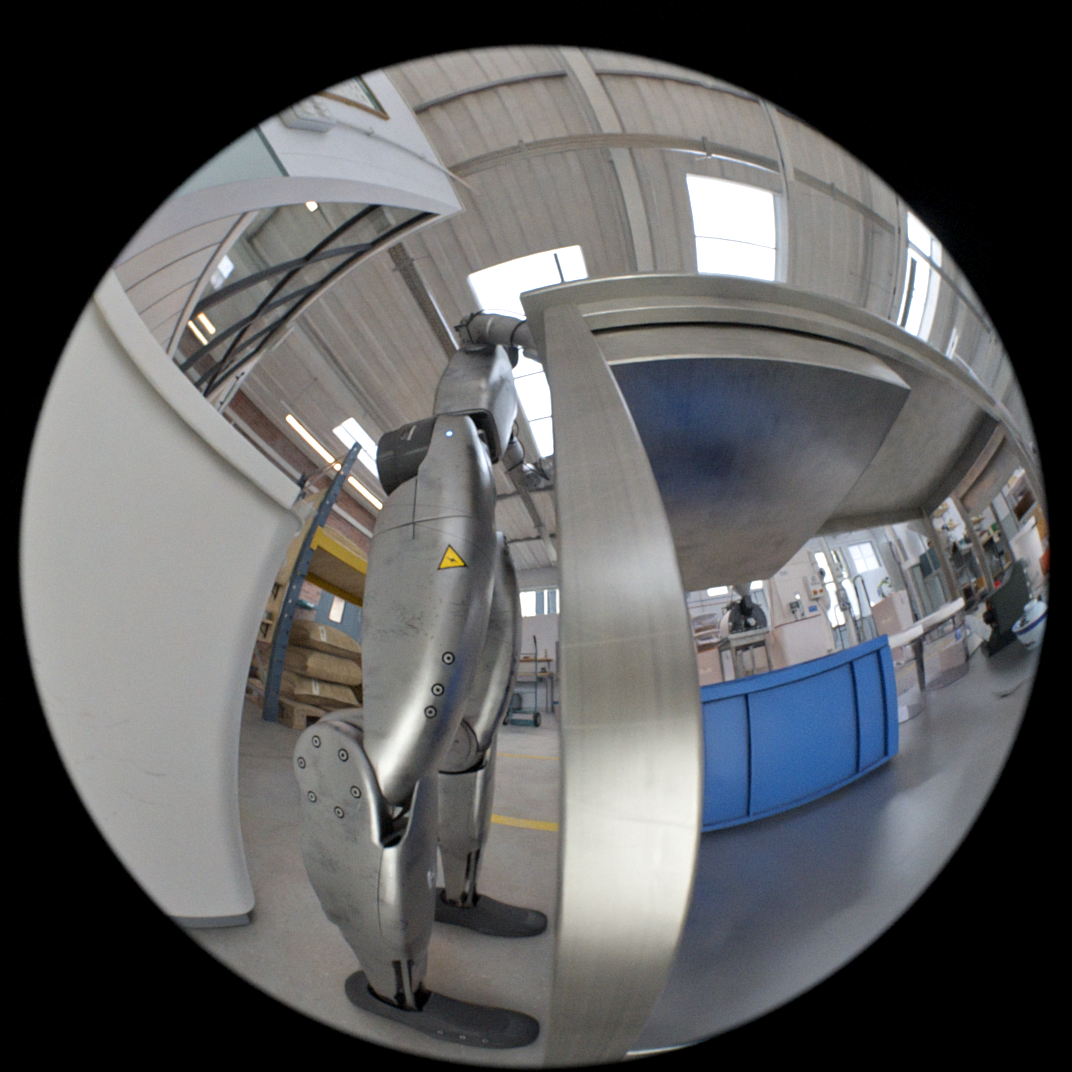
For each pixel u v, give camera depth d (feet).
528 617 23.304
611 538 0.292
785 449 0.809
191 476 0.462
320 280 2.865
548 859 1.291
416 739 0.444
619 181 2.493
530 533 20.048
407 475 0.815
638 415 0.799
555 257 4.347
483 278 6.644
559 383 0.474
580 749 0.205
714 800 0.745
